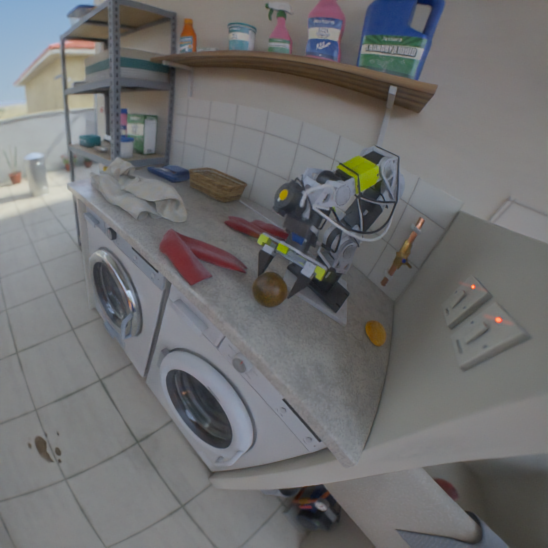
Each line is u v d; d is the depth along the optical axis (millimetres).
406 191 263
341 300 383
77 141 4079
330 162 484
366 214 278
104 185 778
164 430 958
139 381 1171
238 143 791
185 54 607
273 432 398
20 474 770
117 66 755
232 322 392
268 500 577
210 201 815
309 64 290
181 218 679
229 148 842
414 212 255
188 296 473
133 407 1060
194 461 822
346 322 344
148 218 697
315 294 416
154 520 616
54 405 1064
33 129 3519
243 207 789
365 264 468
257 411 443
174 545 503
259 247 580
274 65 423
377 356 269
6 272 1884
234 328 381
